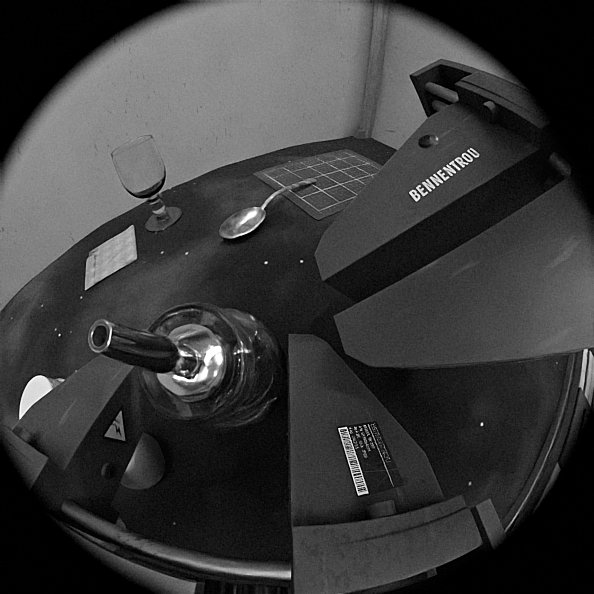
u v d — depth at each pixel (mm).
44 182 226
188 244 324
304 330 246
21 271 278
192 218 360
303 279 283
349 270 58
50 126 168
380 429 51
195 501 150
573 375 164
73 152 235
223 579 104
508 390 191
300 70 361
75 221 327
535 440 147
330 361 77
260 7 192
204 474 166
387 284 69
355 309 52
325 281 61
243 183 419
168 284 283
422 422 187
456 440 172
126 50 157
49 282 299
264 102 393
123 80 201
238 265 297
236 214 332
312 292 272
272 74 343
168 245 325
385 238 51
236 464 173
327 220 347
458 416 185
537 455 135
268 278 285
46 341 232
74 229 335
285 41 283
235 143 442
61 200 277
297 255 305
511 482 129
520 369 203
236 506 151
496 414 178
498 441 161
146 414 72
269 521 143
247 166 465
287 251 309
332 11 233
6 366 198
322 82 408
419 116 433
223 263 300
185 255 311
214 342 56
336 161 472
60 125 181
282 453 179
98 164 285
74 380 56
